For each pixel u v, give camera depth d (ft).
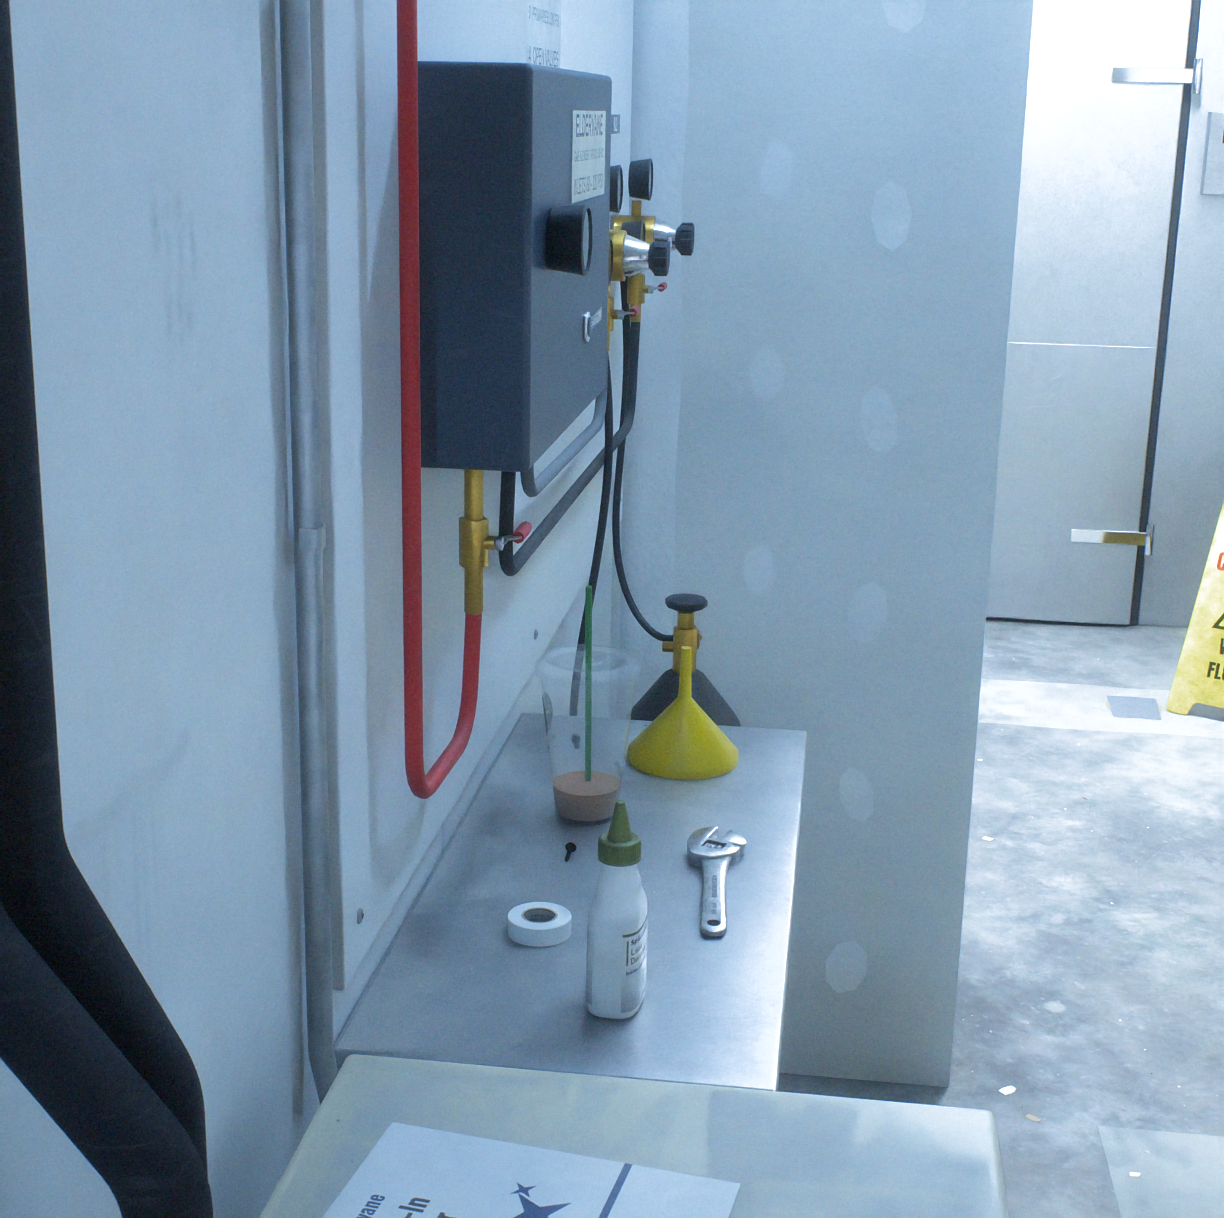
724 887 5.200
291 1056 4.015
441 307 4.406
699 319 8.971
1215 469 18.500
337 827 4.084
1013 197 8.619
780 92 8.637
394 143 4.221
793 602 9.284
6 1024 2.155
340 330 3.856
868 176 8.683
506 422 4.460
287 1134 4.017
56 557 2.663
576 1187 3.358
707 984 4.683
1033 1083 9.937
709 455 9.143
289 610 3.820
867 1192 3.385
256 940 3.718
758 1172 3.440
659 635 8.652
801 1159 3.486
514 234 4.336
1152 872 12.763
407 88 3.968
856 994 9.809
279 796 3.821
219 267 3.284
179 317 3.101
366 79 3.952
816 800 9.548
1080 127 17.621
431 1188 3.345
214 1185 3.537
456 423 4.477
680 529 9.263
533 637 6.575
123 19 2.799
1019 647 18.125
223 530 3.382
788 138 8.687
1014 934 11.747
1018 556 18.794
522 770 6.168
